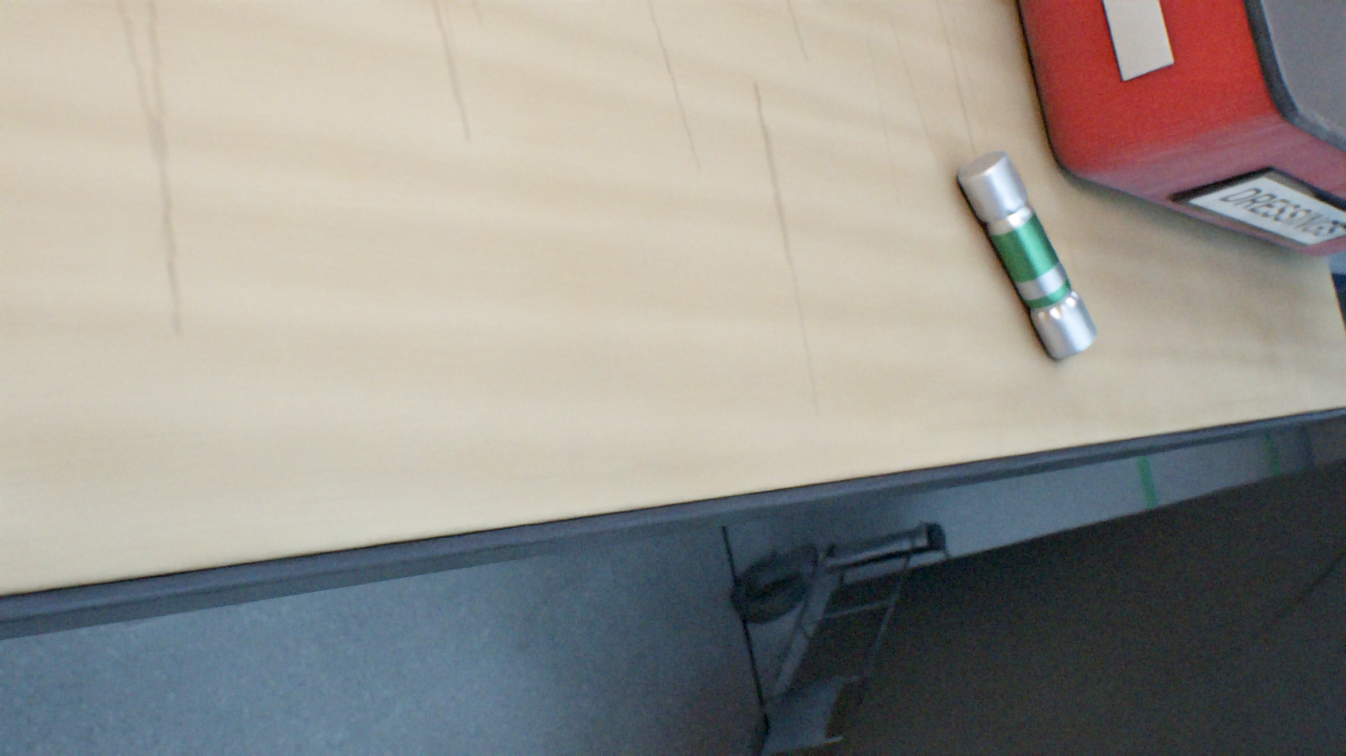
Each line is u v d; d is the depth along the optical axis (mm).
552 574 1581
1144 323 495
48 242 213
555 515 276
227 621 1284
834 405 350
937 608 1580
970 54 446
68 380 210
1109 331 473
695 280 322
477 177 281
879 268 378
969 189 415
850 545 1727
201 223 233
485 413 268
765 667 1803
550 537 275
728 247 333
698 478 308
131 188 225
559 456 280
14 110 213
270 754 1284
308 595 1352
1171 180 479
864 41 400
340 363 247
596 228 302
